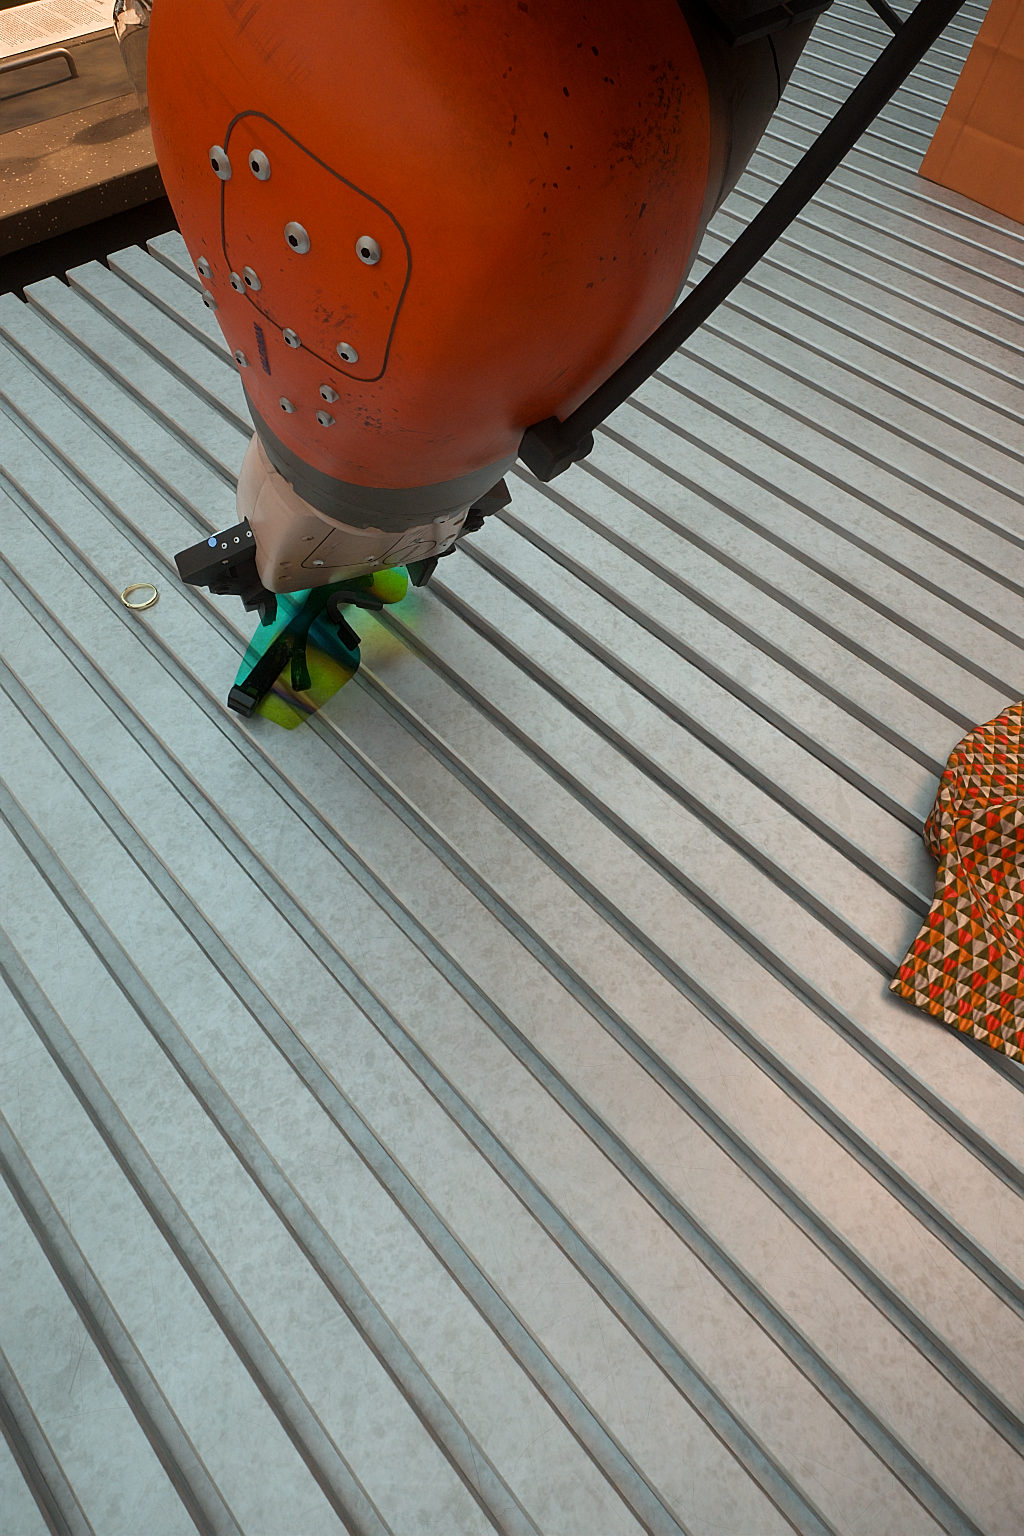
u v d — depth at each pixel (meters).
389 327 0.200
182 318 0.731
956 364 0.692
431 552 0.477
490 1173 0.377
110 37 1.364
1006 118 0.789
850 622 0.546
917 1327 0.355
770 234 0.212
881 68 0.189
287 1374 0.339
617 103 0.185
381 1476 0.322
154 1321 0.348
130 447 0.639
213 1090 0.407
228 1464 0.324
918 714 0.508
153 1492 0.319
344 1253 0.361
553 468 0.255
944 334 0.714
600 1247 0.362
